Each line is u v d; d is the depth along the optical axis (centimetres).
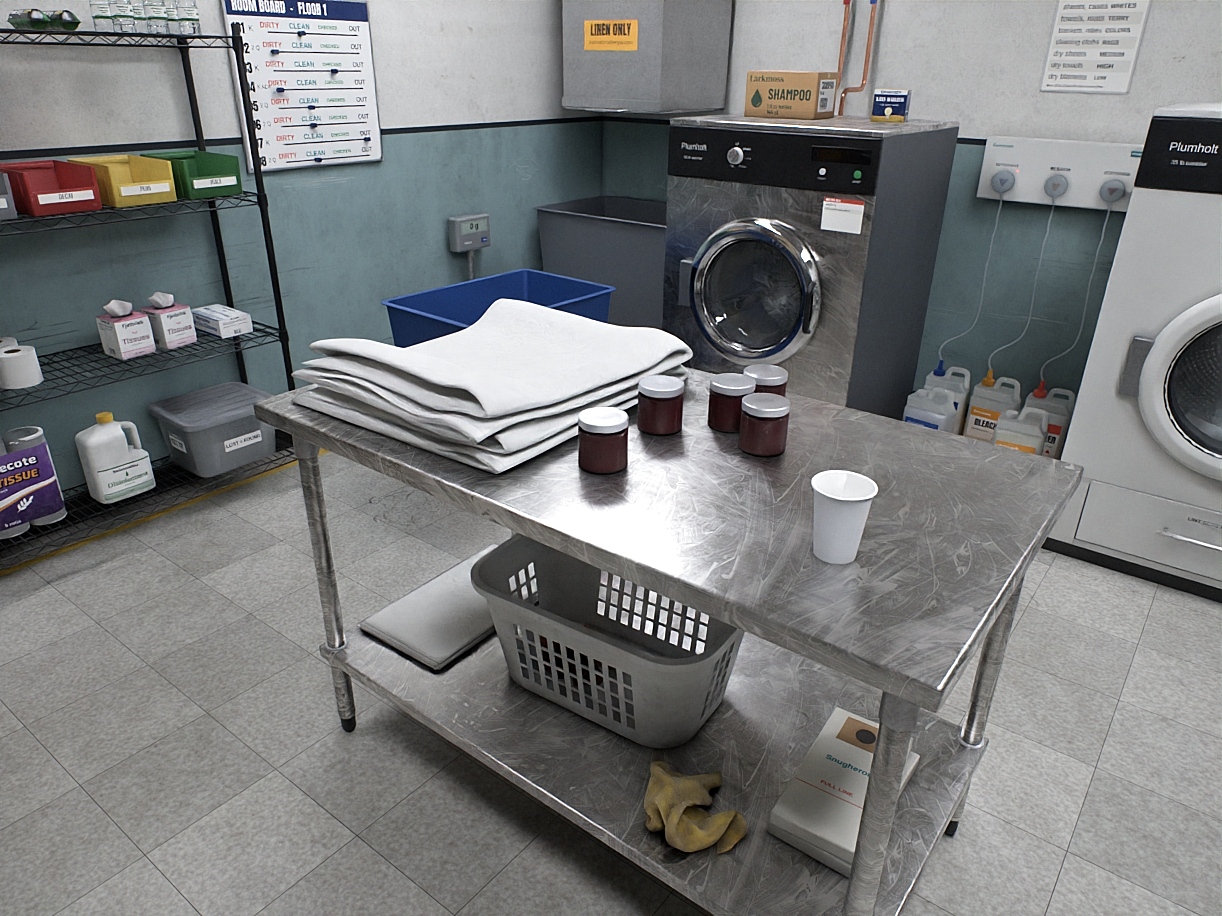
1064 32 324.5
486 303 343.6
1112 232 337.1
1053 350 364.7
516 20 398.6
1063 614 260.5
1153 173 240.2
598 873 175.1
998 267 367.1
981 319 378.6
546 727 176.6
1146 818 190.0
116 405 301.9
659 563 118.9
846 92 358.6
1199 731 215.2
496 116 405.0
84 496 289.0
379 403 155.6
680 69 377.9
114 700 219.8
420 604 212.6
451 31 371.4
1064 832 186.2
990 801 193.7
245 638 243.9
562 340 190.2
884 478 144.4
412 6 352.7
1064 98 332.0
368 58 341.5
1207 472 253.0
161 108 287.1
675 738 169.9
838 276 308.1
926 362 400.3
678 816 147.8
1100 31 317.6
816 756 162.1
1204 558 265.0
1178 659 241.4
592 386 160.3
